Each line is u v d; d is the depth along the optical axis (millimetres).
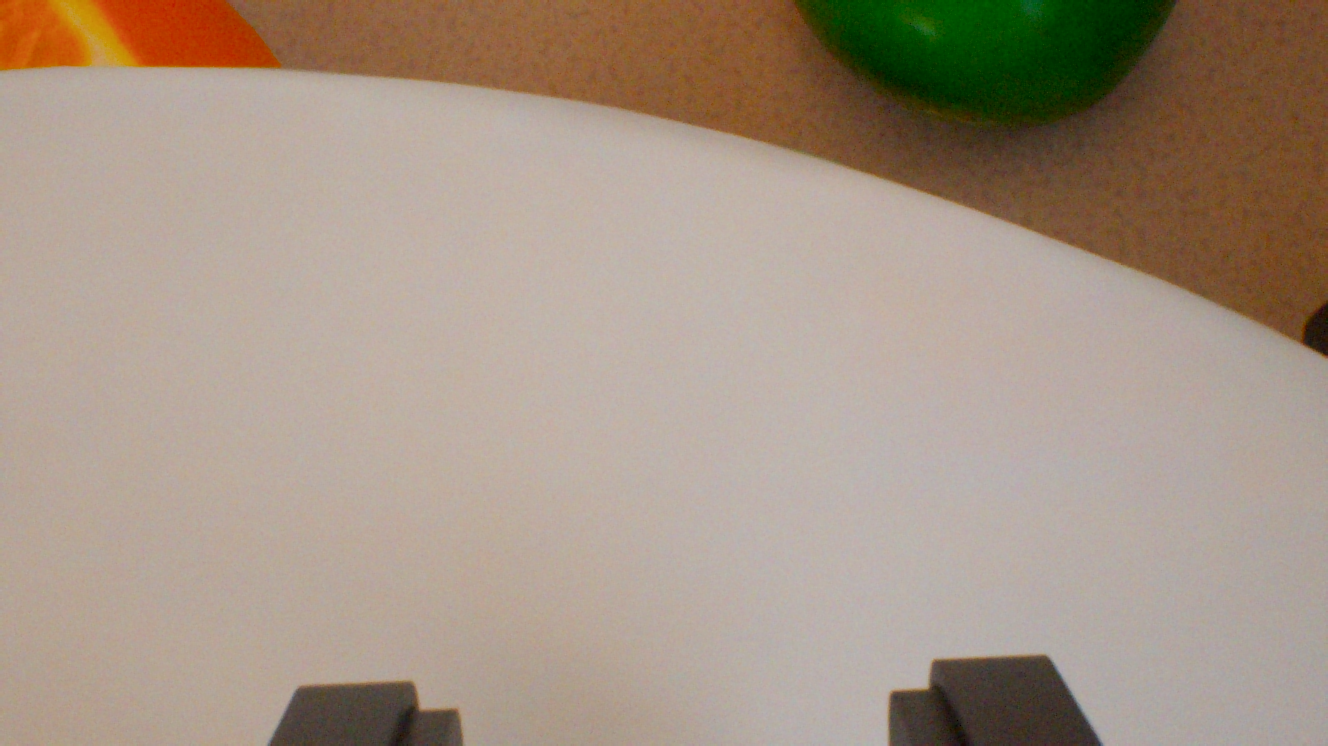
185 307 127
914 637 118
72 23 267
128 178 129
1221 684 116
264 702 121
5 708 122
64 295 128
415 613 121
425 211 127
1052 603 118
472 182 127
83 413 126
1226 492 118
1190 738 115
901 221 124
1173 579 118
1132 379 120
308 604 122
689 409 122
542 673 120
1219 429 119
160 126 130
